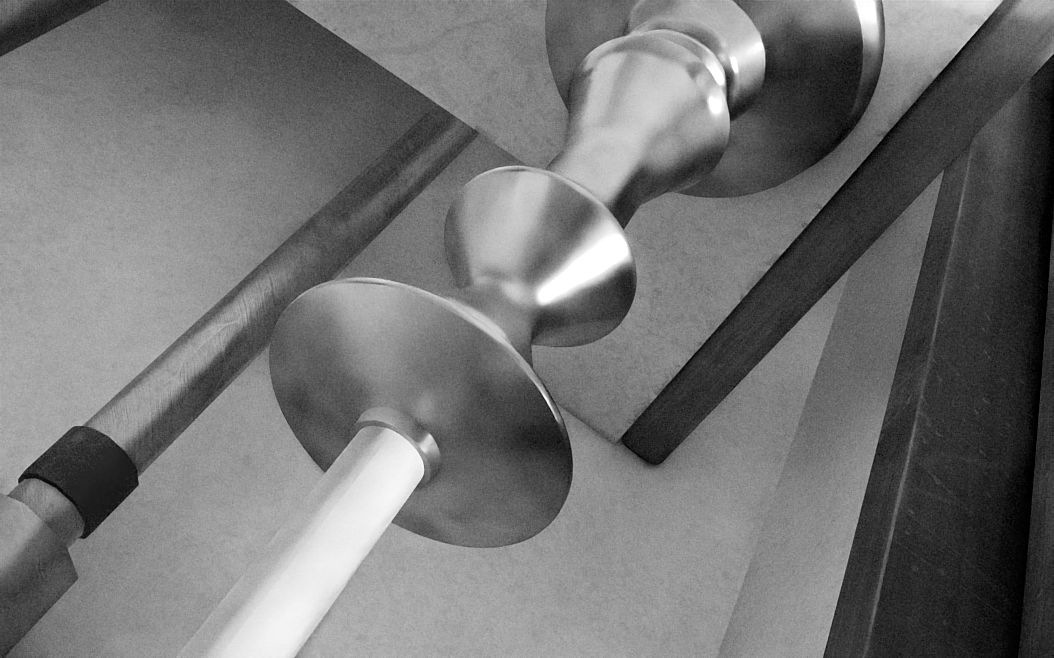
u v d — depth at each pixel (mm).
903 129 260
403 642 294
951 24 240
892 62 251
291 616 123
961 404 319
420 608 303
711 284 312
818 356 453
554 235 172
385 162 354
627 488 363
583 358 352
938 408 313
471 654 300
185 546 285
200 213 358
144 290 330
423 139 367
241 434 313
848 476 329
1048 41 234
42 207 333
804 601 298
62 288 318
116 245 336
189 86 394
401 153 359
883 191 272
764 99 253
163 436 264
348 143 411
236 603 122
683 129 214
